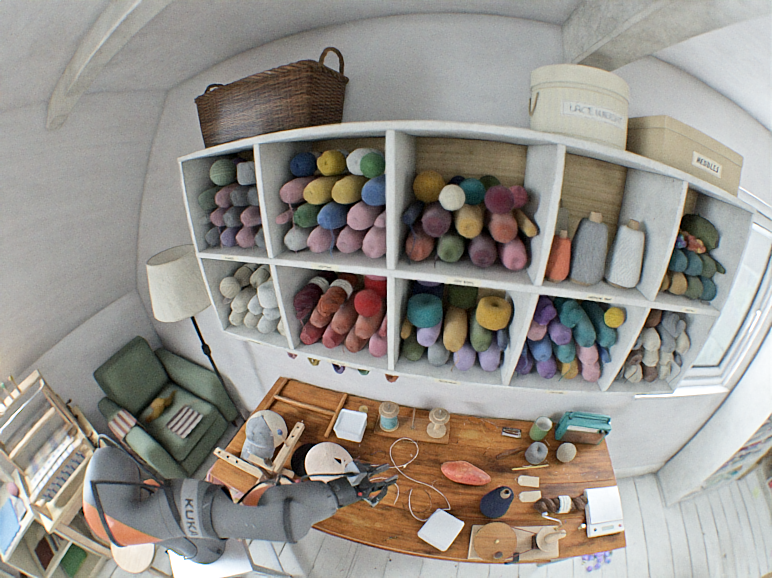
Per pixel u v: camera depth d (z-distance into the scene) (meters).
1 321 0.367
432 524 0.665
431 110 0.655
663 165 0.338
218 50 0.573
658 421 0.925
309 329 0.831
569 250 0.516
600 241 0.485
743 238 0.304
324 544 1.076
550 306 0.589
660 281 0.443
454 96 0.621
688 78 0.329
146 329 1.619
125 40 0.217
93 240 0.886
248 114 0.542
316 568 0.933
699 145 0.297
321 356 0.813
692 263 0.420
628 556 0.671
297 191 0.636
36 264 0.544
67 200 0.599
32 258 0.508
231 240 0.738
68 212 0.636
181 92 0.760
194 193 0.696
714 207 0.412
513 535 0.609
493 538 0.614
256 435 0.918
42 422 0.504
